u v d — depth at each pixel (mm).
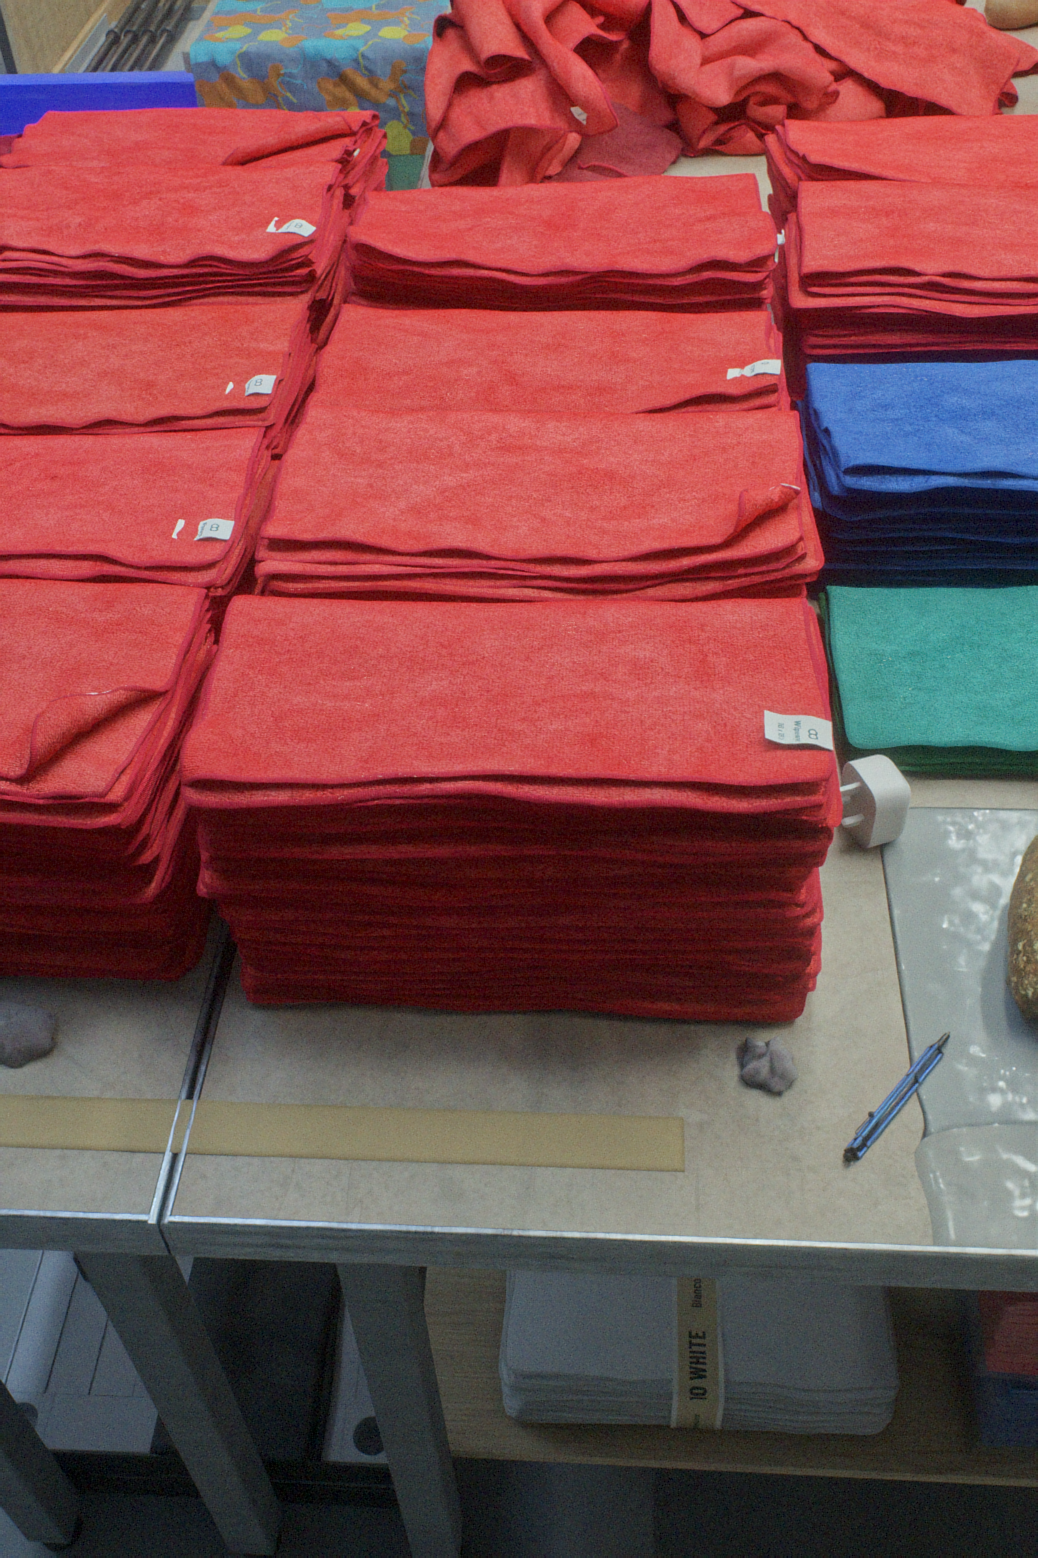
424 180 2008
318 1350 1697
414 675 964
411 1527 1533
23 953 1063
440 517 1104
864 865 1126
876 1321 1495
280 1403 1656
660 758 889
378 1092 1004
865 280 1384
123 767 945
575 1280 1540
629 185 1503
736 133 1995
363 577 1082
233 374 1316
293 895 968
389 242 1382
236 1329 1709
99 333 1377
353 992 1043
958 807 1163
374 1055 1025
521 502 1110
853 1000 1040
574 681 953
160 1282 1202
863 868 1124
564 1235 924
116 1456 1635
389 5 2487
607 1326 1505
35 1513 1579
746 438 1150
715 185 1499
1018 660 1221
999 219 1446
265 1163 970
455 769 893
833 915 1094
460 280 1396
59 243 1457
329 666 976
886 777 1106
